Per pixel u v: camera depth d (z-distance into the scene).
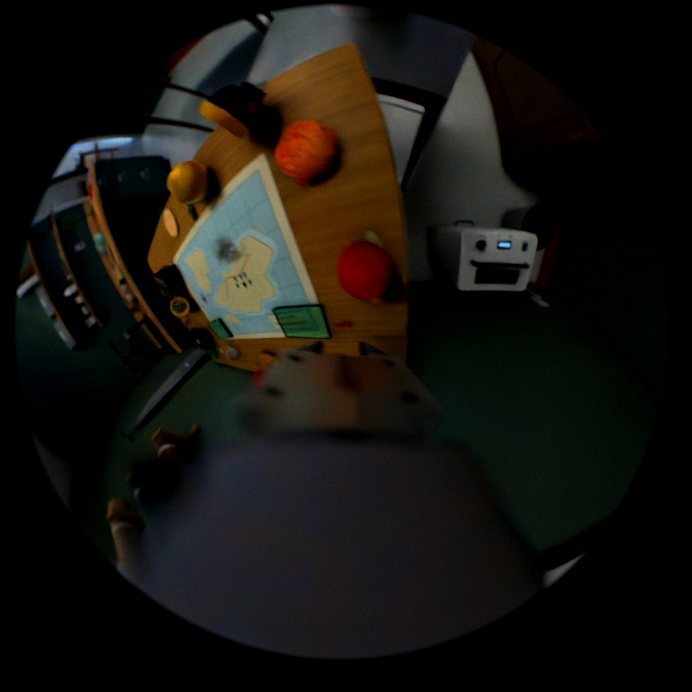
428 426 0.052
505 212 0.484
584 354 0.185
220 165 0.134
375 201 0.149
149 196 0.542
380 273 0.148
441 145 0.399
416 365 0.460
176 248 0.274
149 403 0.513
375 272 0.146
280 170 0.141
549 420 0.162
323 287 0.251
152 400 0.536
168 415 0.471
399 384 0.074
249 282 0.285
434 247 0.687
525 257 0.304
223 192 0.167
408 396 0.061
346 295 0.249
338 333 0.310
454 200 0.577
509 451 0.176
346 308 0.266
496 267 0.376
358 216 0.167
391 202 0.145
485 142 0.283
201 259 0.278
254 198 0.171
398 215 0.153
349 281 0.159
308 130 0.087
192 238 0.242
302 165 0.117
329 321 0.296
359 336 0.299
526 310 0.475
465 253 0.396
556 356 0.258
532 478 0.105
